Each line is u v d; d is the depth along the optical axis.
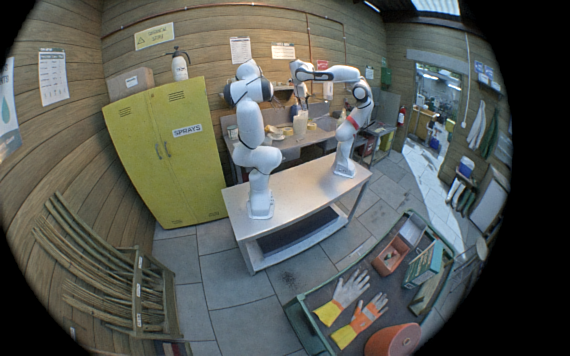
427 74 5.145
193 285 0.945
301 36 1.436
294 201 0.891
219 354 0.339
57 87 0.348
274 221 0.778
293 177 1.101
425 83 6.875
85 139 0.711
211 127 1.164
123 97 0.874
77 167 0.582
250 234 0.717
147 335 0.220
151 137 1.032
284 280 0.974
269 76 1.563
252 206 0.812
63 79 0.392
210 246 1.355
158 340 0.326
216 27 1.166
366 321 0.165
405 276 0.237
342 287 0.342
